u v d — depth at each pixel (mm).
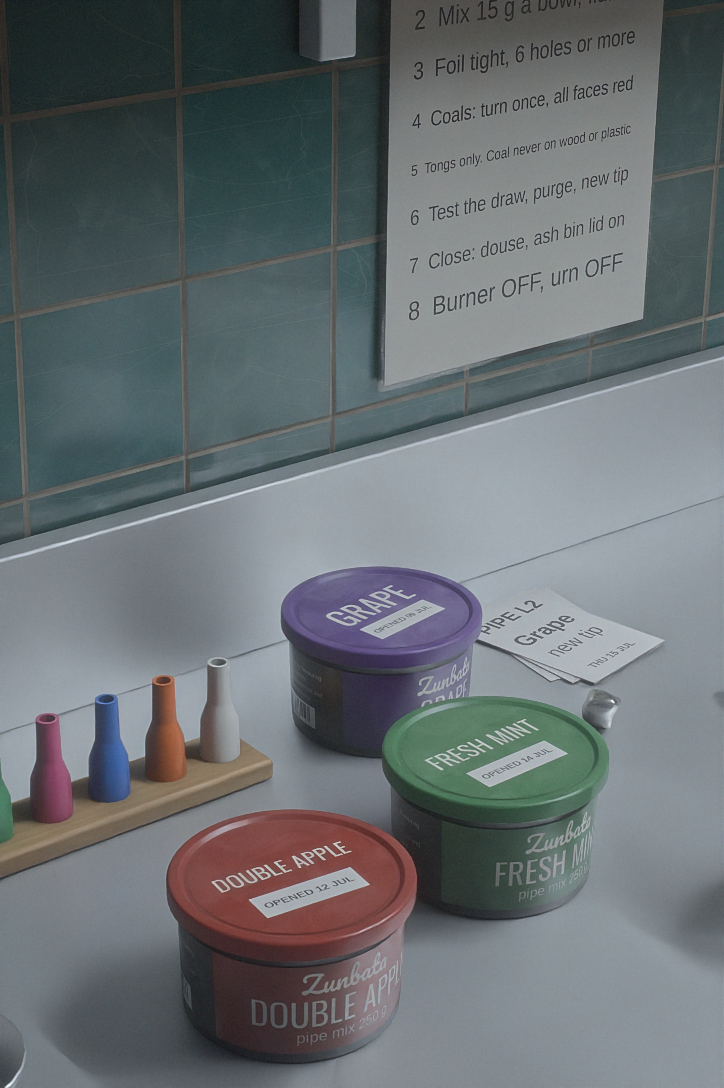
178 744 1149
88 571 1220
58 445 1207
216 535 1266
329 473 1302
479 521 1390
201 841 1005
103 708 1119
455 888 1062
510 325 1372
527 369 1401
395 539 1351
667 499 1490
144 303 1210
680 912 1074
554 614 1355
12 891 1083
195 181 1204
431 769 1066
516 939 1052
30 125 1133
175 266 1214
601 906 1077
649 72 1373
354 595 1235
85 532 1215
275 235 1248
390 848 1002
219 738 1166
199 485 1273
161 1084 953
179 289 1220
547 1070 964
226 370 1259
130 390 1223
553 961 1036
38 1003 1003
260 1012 955
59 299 1177
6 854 1091
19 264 1155
